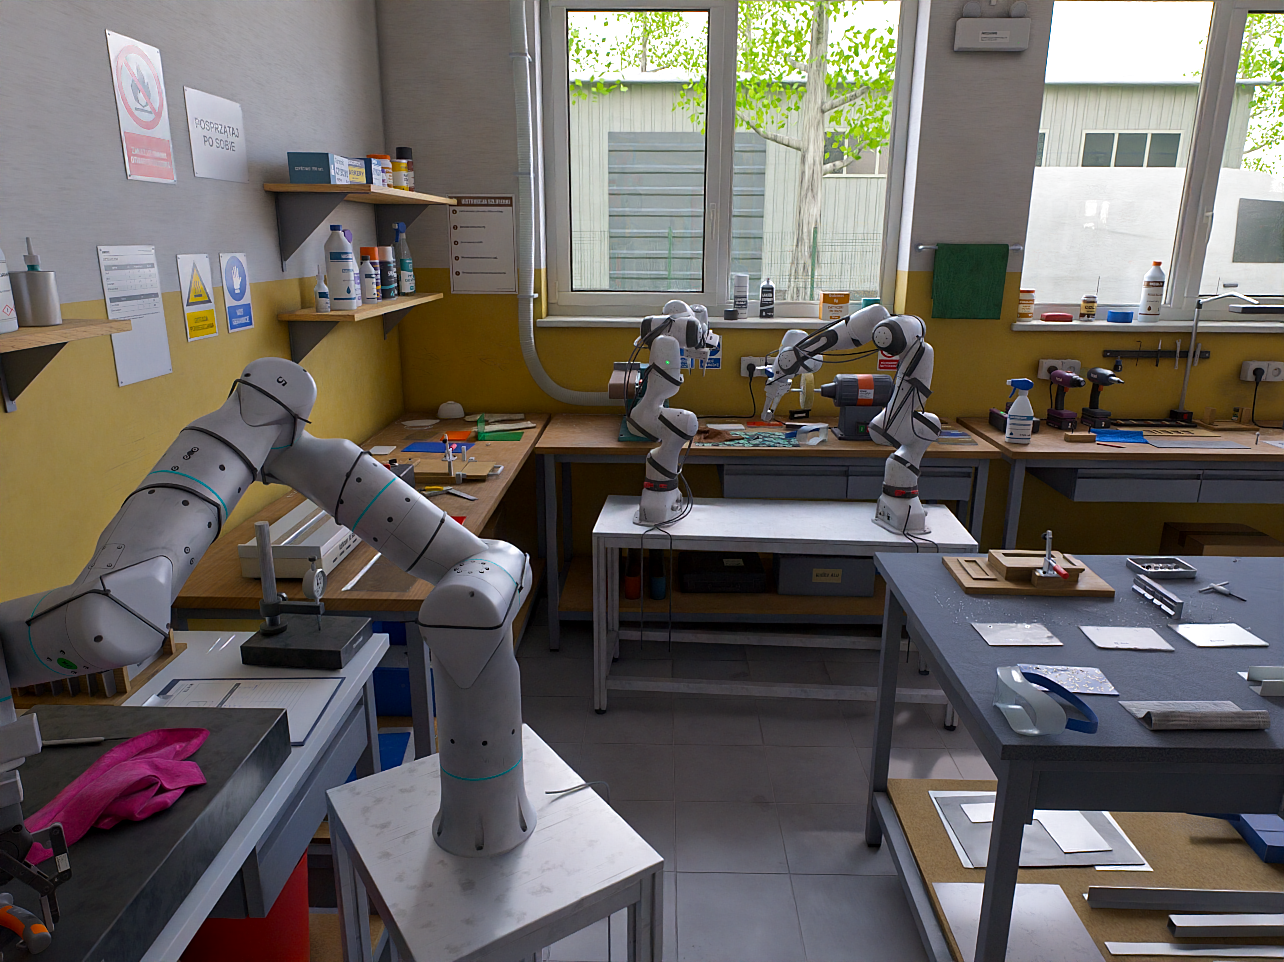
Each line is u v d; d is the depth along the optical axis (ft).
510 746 4.165
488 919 3.791
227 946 5.211
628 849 4.231
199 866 3.628
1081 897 6.529
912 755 9.459
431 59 11.756
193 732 4.180
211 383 7.489
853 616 11.556
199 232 7.270
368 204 11.401
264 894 4.339
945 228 12.233
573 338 12.739
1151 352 12.595
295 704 5.029
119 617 2.971
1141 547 13.460
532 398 12.991
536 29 11.752
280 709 4.448
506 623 3.944
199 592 6.376
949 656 5.614
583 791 4.672
